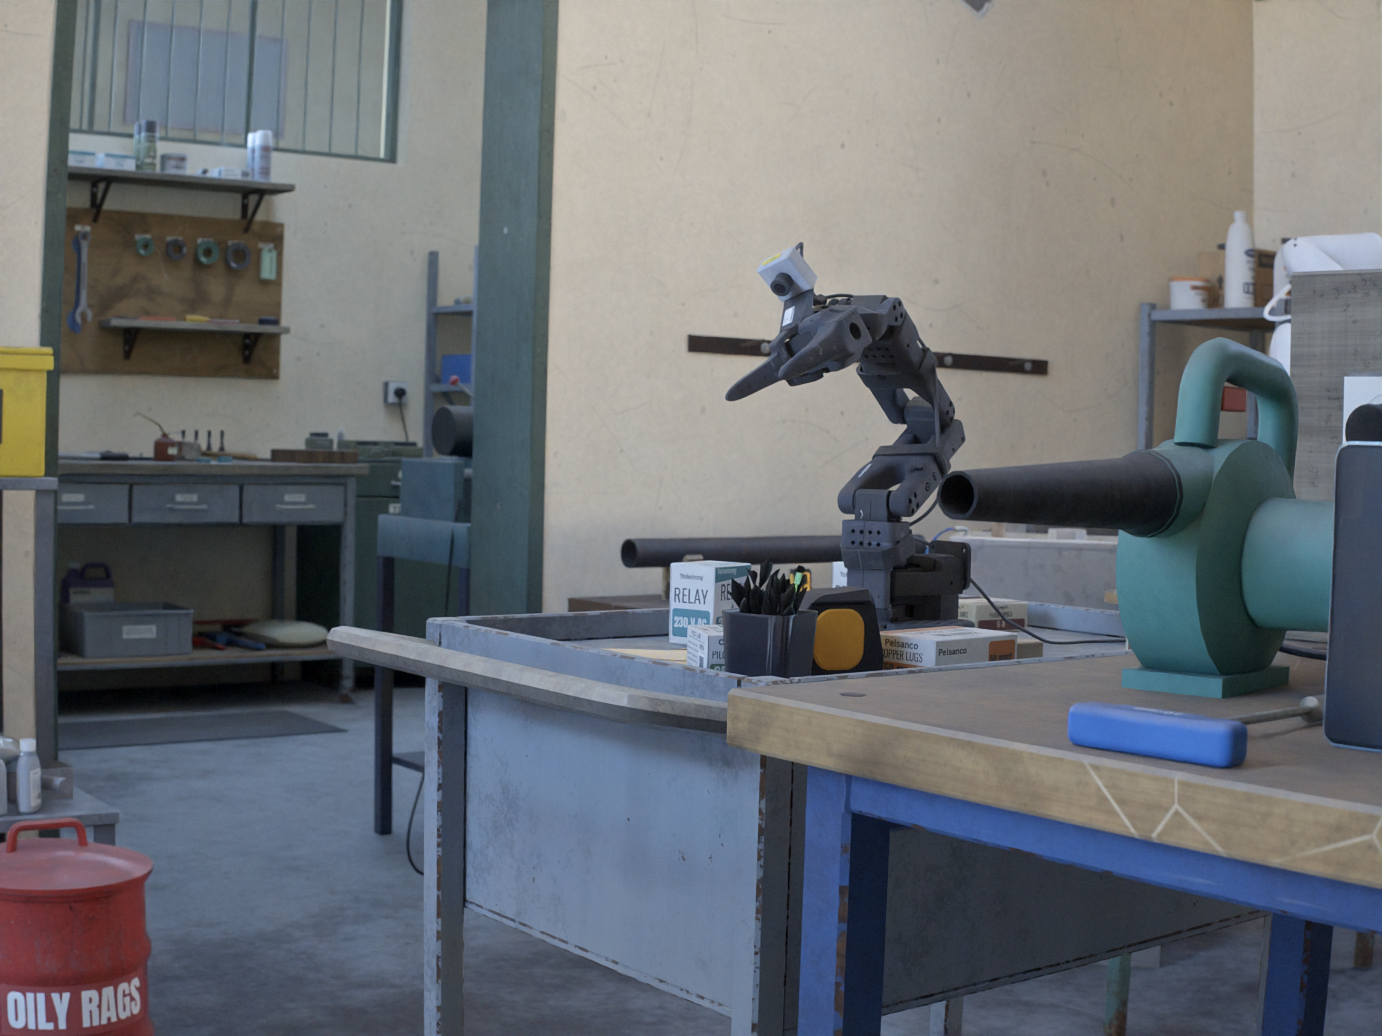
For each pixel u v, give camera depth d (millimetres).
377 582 4621
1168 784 870
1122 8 5111
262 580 7340
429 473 4441
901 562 1581
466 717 1616
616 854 1438
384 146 7720
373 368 7597
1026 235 4900
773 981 1268
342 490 6784
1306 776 856
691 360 4249
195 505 6436
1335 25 5251
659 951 1394
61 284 3352
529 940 3701
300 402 7405
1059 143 4966
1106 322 5110
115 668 6287
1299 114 5368
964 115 4743
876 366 1612
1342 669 938
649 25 4134
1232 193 5446
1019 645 1616
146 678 7056
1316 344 1461
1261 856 826
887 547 1574
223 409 7204
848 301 1581
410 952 3576
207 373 7136
